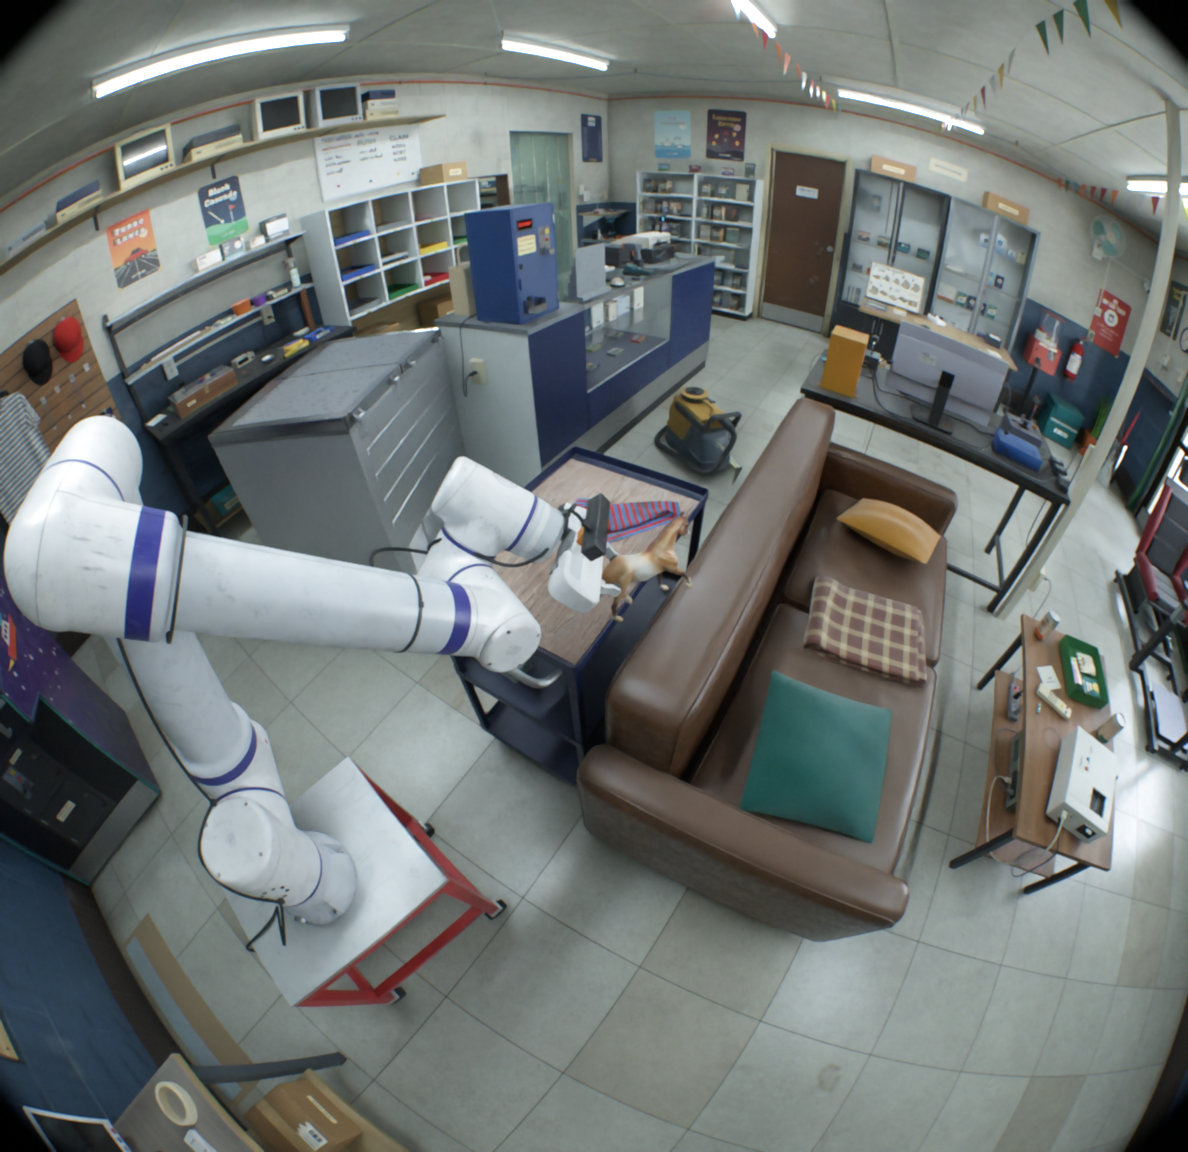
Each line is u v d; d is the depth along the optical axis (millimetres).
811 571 1535
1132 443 2571
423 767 1551
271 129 1487
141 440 1941
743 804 977
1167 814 957
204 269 1700
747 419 3117
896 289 2826
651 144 3921
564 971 1097
